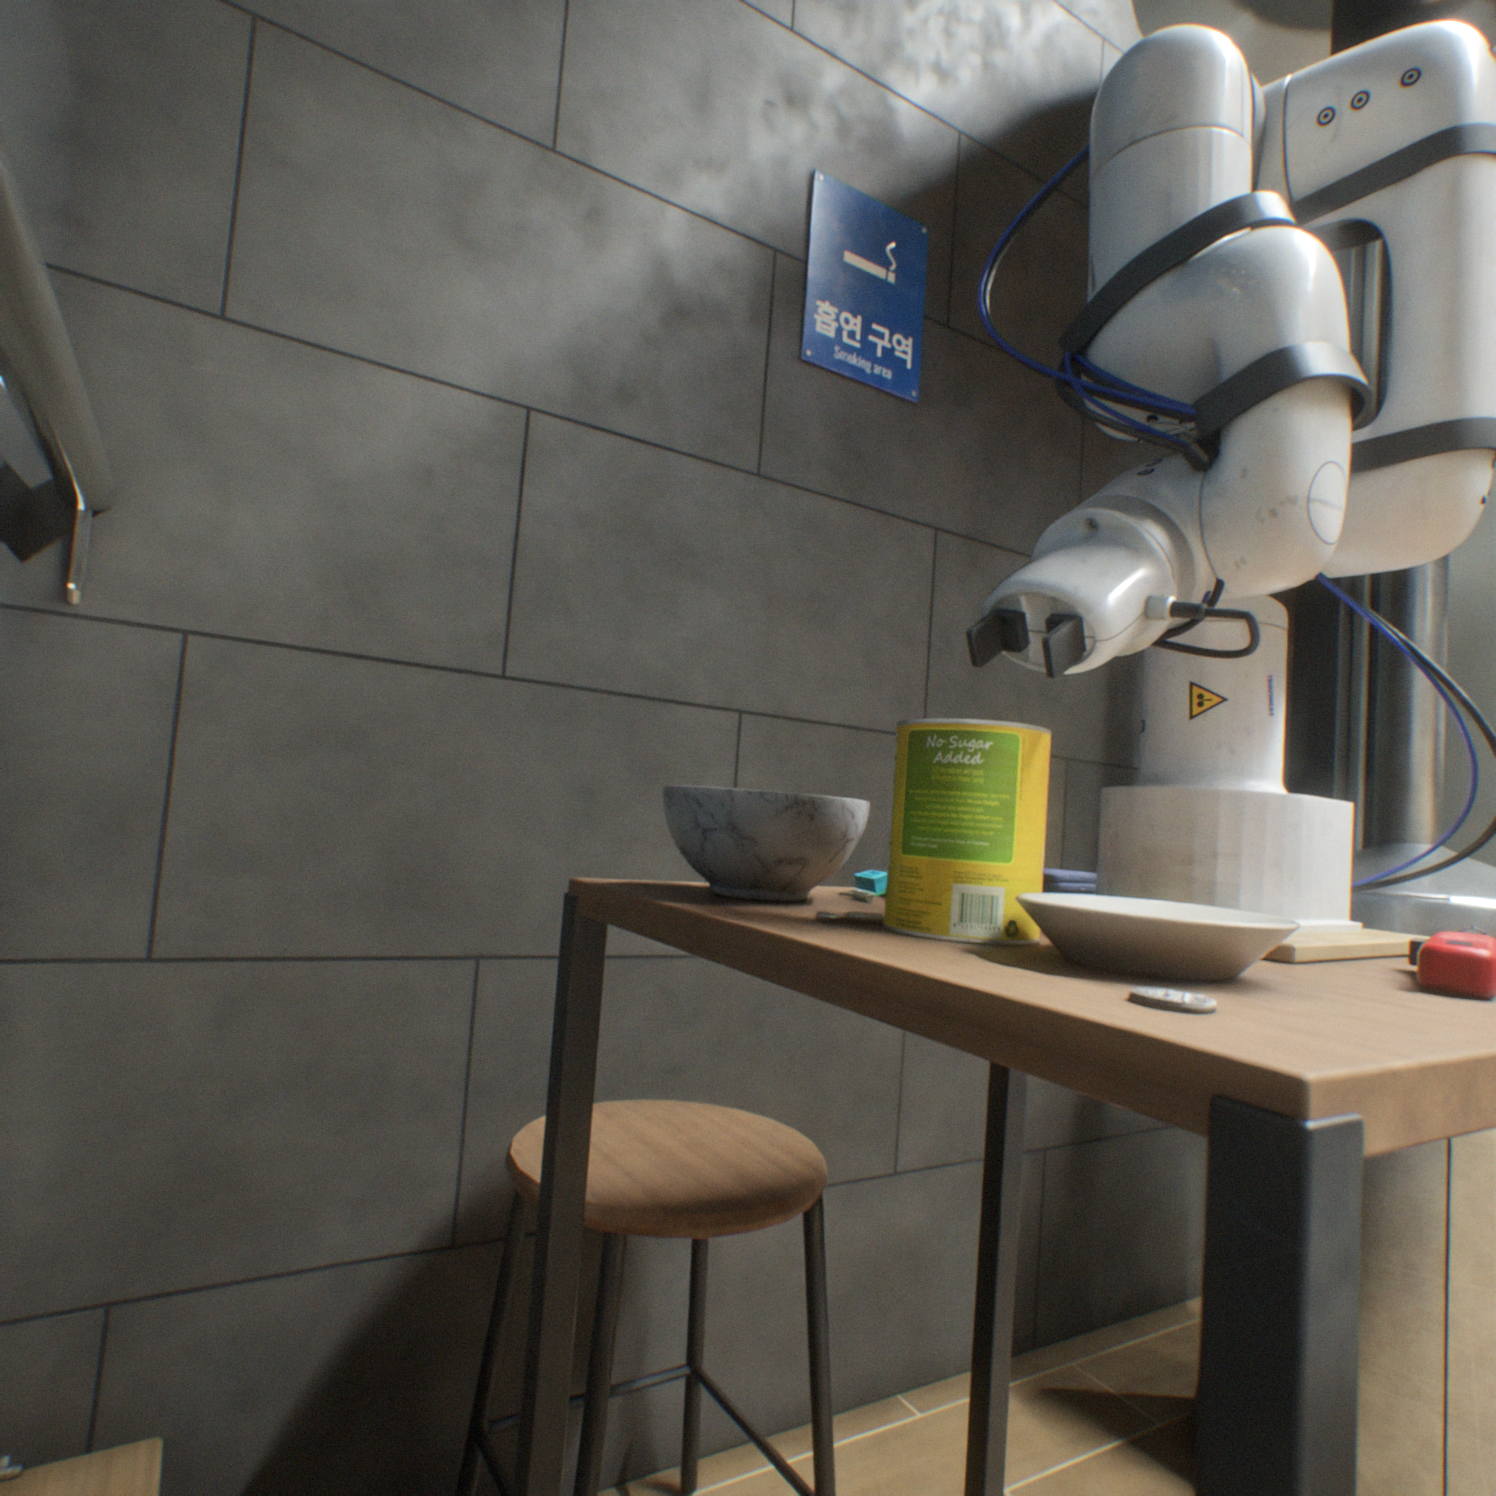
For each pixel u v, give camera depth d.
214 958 0.864
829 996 0.368
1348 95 0.481
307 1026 0.904
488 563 1.002
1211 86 0.456
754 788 1.169
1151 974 0.348
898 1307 1.274
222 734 0.871
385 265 0.952
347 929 0.924
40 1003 0.797
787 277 1.207
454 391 0.986
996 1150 0.819
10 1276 0.785
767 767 1.179
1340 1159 0.212
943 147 1.352
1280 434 0.415
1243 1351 0.214
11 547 0.792
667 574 1.112
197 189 0.868
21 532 0.796
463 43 0.997
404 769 0.954
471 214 0.998
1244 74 0.465
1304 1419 0.203
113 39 0.837
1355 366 0.423
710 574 1.142
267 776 0.890
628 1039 1.076
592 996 0.620
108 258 0.831
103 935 0.821
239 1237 0.871
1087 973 0.352
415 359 0.966
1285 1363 0.206
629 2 1.098
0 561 0.789
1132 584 0.423
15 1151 0.788
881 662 1.276
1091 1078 0.259
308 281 0.915
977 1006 0.299
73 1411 0.806
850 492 1.254
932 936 0.428
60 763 0.807
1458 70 0.457
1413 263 0.474
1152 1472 1.152
